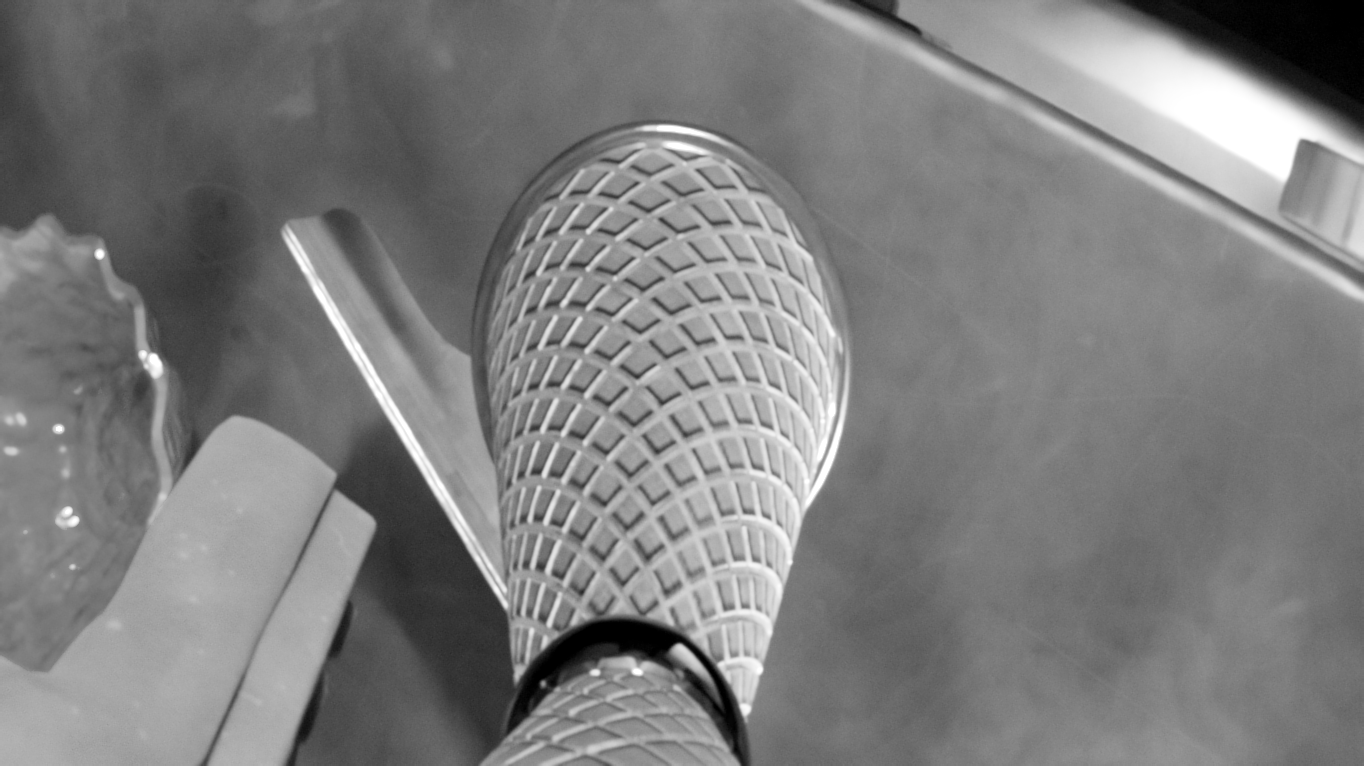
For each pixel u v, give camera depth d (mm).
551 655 107
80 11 348
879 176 294
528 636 116
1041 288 287
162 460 348
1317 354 271
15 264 358
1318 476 272
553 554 120
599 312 144
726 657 114
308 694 71
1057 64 517
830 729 304
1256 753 279
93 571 357
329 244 265
